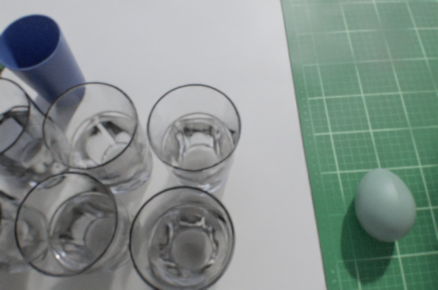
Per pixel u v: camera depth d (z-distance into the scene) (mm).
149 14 509
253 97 460
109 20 506
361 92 458
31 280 384
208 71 475
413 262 383
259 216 406
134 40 493
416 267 381
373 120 443
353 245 391
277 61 479
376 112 447
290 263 388
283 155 432
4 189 420
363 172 420
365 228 368
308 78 466
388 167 422
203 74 473
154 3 516
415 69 469
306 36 489
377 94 456
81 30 501
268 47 487
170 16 507
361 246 390
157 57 483
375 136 436
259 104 457
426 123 441
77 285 382
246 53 484
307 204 410
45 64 367
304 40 487
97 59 483
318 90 459
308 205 410
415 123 441
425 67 470
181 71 475
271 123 447
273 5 512
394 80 463
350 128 440
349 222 400
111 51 487
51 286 381
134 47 489
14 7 518
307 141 435
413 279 377
